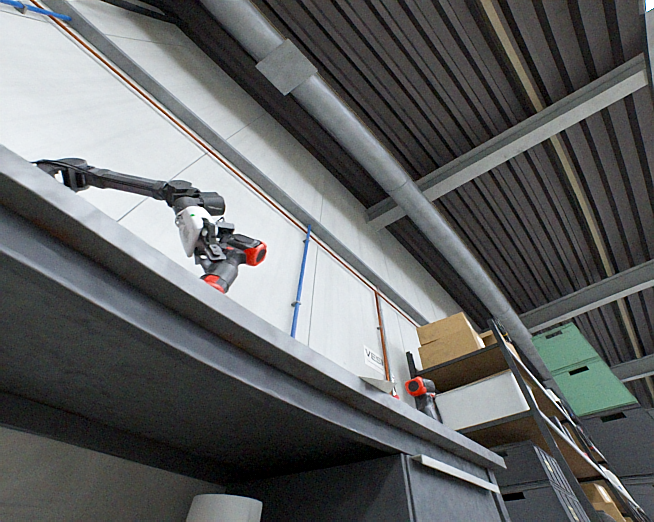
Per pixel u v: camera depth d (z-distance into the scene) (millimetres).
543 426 1544
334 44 3448
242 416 666
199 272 1465
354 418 595
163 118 1974
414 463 651
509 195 4638
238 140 2722
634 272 5375
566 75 3539
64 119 1310
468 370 2332
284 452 821
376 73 3674
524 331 5298
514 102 3834
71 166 703
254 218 2152
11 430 665
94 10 2091
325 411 547
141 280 402
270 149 3218
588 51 3370
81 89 1507
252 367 484
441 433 736
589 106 3279
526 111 3876
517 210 4803
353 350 2124
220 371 435
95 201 1212
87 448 703
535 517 1366
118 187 771
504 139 3936
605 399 1593
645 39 2847
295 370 533
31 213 335
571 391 1724
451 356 2306
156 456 785
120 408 671
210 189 1938
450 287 5897
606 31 3301
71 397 645
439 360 2349
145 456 766
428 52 3495
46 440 697
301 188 3225
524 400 1819
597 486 2364
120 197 1331
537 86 3690
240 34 2587
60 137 1239
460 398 2074
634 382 8396
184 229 689
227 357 459
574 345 1899
